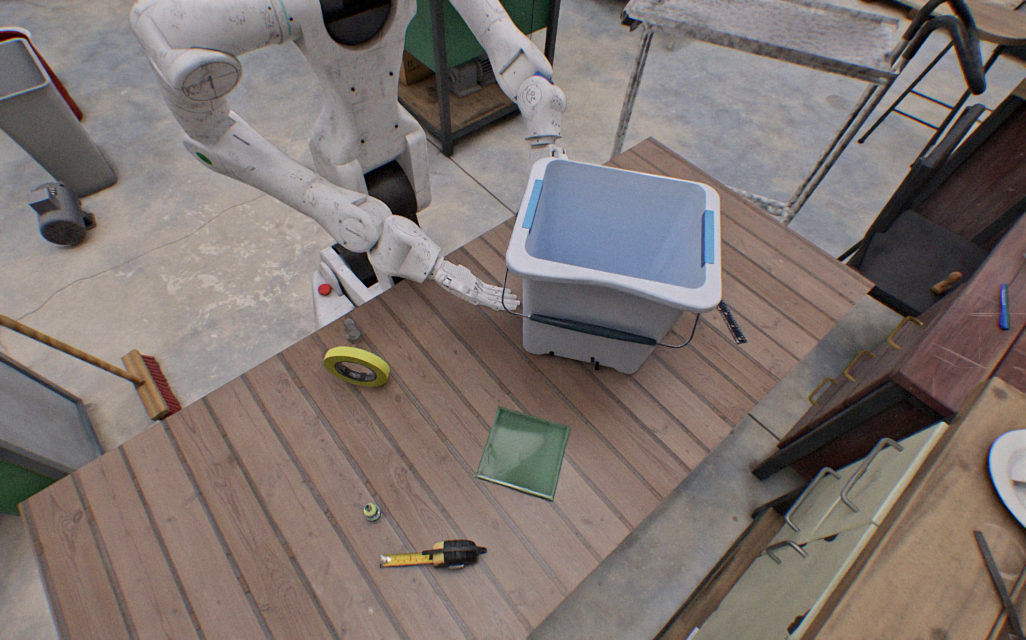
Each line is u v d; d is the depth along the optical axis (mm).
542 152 1035
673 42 3089
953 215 2087
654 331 852
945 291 1481
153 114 2601
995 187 1932
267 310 1948
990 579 671
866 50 1411
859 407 1177
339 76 766
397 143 958
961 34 1232
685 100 2819
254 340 1872
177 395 1740
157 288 1989
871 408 1153
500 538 846
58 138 2034
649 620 1409
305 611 778
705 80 2937
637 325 847
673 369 1037
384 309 1097
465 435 944
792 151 2595
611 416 974
